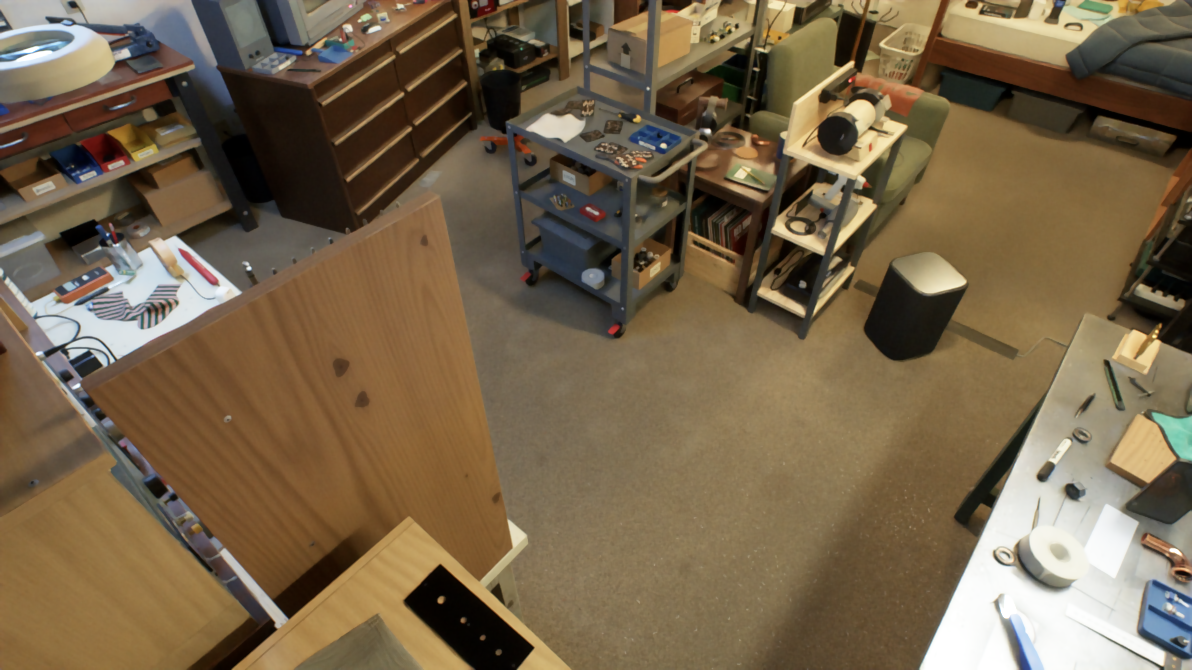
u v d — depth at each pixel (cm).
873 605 195.7
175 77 272.7
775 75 287.4
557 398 252.6
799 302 269.6
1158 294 269.3
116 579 59.7
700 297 293.1
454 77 369.8
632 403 250.6
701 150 230.1
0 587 51.7
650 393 254.1
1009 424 242.6
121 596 61.0
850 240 293.4
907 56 423.6
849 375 260.0
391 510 87.8
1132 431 133.7
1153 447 130.9
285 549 75.1
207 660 74.1
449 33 354.3
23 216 278.4
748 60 302.6
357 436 75.6
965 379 258.2
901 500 220.5
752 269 288.7
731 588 199.6
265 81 277.5
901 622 192.1
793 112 219.5
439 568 75.5
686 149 291.7
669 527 214.0
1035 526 120.3
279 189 324.0
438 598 73.2
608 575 202.7
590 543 210.2
